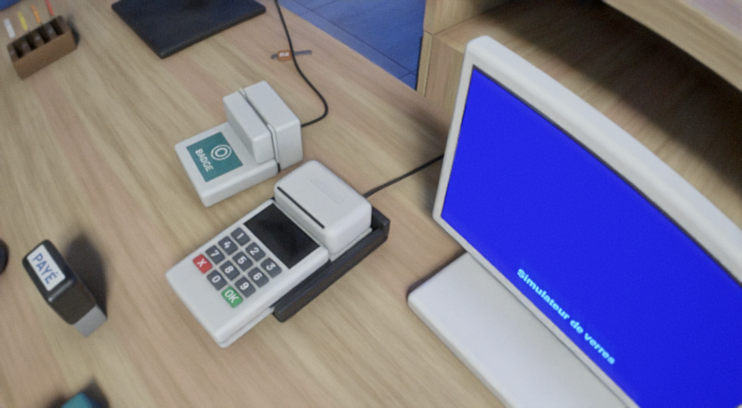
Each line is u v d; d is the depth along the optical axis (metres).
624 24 0.760
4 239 0.472
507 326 0.409
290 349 0.415
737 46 0.326
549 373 0.382
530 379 0.379
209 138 0.530
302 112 0.591
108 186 0.519
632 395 0.330
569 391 0.371
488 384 0.385
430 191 0.521
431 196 0.517
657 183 0.239
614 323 0.315
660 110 0.620
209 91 0.615
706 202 0.230
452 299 0.424
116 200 0.508
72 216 0.493
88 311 0.391
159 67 0.649
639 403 0.326
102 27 0.726
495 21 0.730
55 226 0.485
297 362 0.408
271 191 0.518
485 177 0.358
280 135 0.492
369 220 0.449
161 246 0.474
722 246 0.217
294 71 0.639
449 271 0.441
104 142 0.561
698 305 0.244
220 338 0.383
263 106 0.505
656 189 0.240
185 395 0.386
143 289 0.445
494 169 0.346
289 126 0.491
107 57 0.671
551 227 0.326
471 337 0.403
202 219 0.495
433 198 0.516
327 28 1.994
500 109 0.310
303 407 0.385
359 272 0.462
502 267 0.397
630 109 0.617
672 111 0.621
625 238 0.274
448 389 0.395
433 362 0.410
